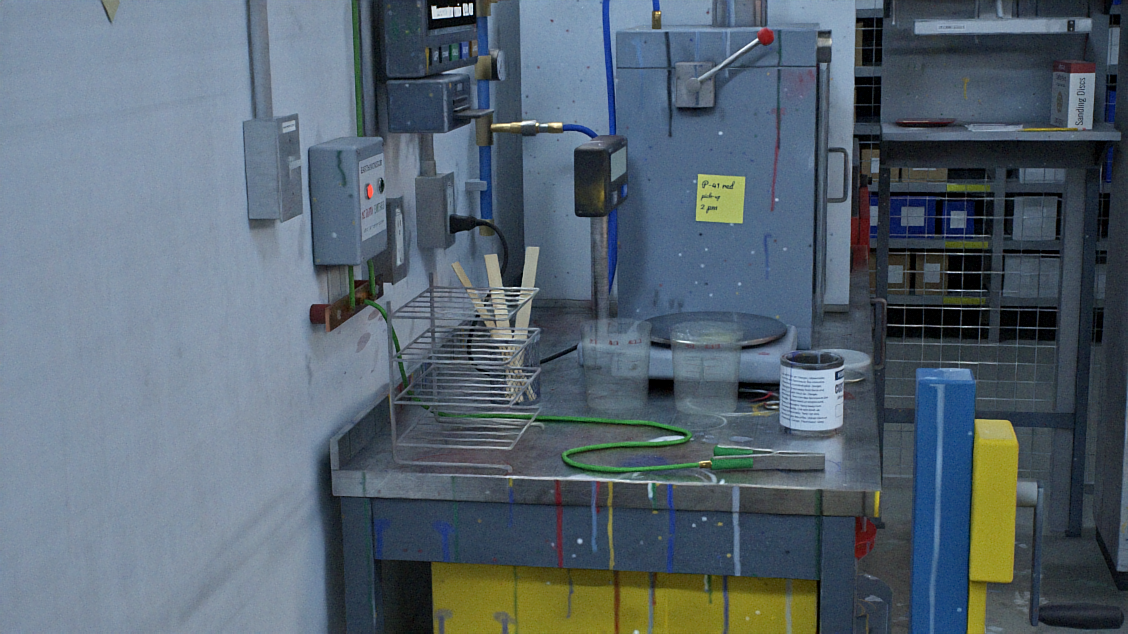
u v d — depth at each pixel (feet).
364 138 6.930
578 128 9.249
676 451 6.946
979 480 5.672
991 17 13.675
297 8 6.491
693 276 8.782
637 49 8.579
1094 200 13.881
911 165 14.064
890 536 14.587
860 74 21.660
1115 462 13.268
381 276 7.333
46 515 4.527
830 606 6.521
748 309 8.767
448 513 6.741
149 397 5.181
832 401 7.134
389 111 7.281
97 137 4.786
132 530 5.078
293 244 6.500
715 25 8.828
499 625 7.000
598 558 6.668
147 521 5.186
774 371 7.859
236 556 5.957
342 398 7.179
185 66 5.409
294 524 6.583
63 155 4.581
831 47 8.532
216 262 5.708
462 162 9.328
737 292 8.758
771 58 8.469
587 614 6.918
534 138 9.841
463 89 7.531
